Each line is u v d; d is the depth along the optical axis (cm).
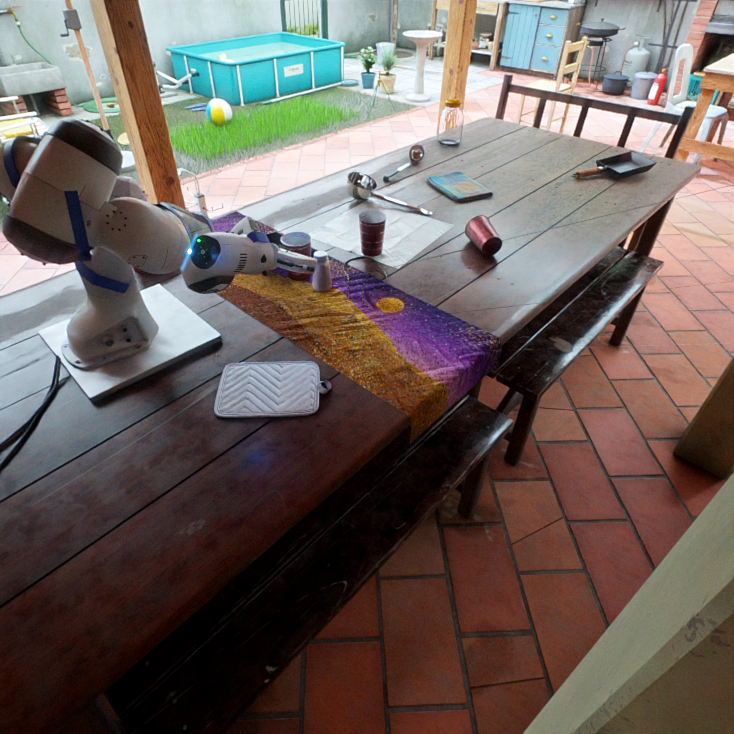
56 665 71.1
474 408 157.5
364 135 509.9
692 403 223.9
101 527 87.6
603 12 666.3
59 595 78.6
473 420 153.7
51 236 72.2
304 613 109.9
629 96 640.9
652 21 636.4
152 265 85.0
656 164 226.9
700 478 193.1
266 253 113.3
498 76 721.5
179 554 83.9
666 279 303.7
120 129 517.8
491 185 206.4
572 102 288.4
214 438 103.0
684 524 178.1
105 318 114.9
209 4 648.2
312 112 563.8
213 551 84.3
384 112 572.5
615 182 210.5
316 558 119.6
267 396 111.5
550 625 151.7
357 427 105.6
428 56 804.6
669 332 264.0
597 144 247.4
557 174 216.4
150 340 123.5
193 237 109.3
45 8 529.6
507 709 135.3
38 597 78.3
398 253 162.2
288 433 104.2
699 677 25.7
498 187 204.8
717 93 563.1
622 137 278.8
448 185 203.5
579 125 290.9
